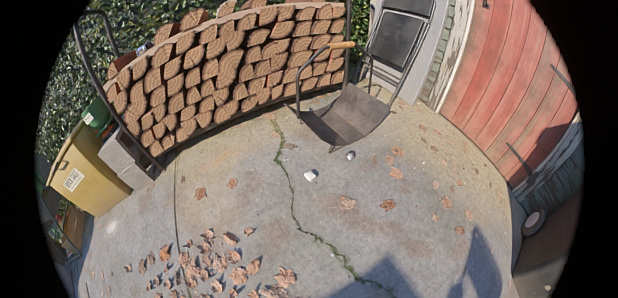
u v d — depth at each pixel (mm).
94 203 441
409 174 669
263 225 572
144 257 440
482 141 687
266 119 951
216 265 464
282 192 654
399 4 632
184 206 619
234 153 798
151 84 436
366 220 564
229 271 462
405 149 759
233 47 537
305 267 477
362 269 458
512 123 433
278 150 792
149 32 467
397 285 406
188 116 654
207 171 737
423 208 565
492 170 629
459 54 569
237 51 563
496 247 373
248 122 948
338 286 431
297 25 587
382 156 739
